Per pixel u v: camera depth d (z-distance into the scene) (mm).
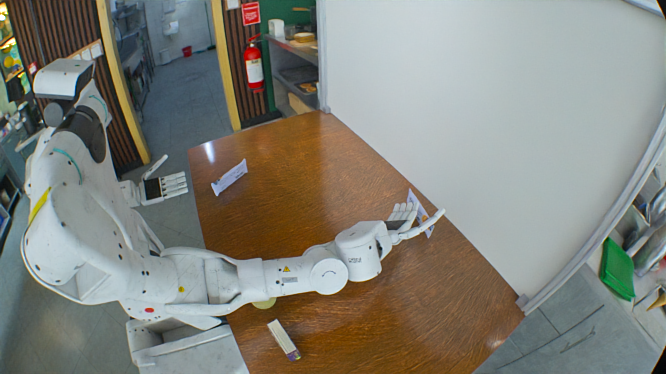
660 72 118
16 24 689
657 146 152
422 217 760
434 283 645
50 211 178
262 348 533
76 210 224
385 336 550
